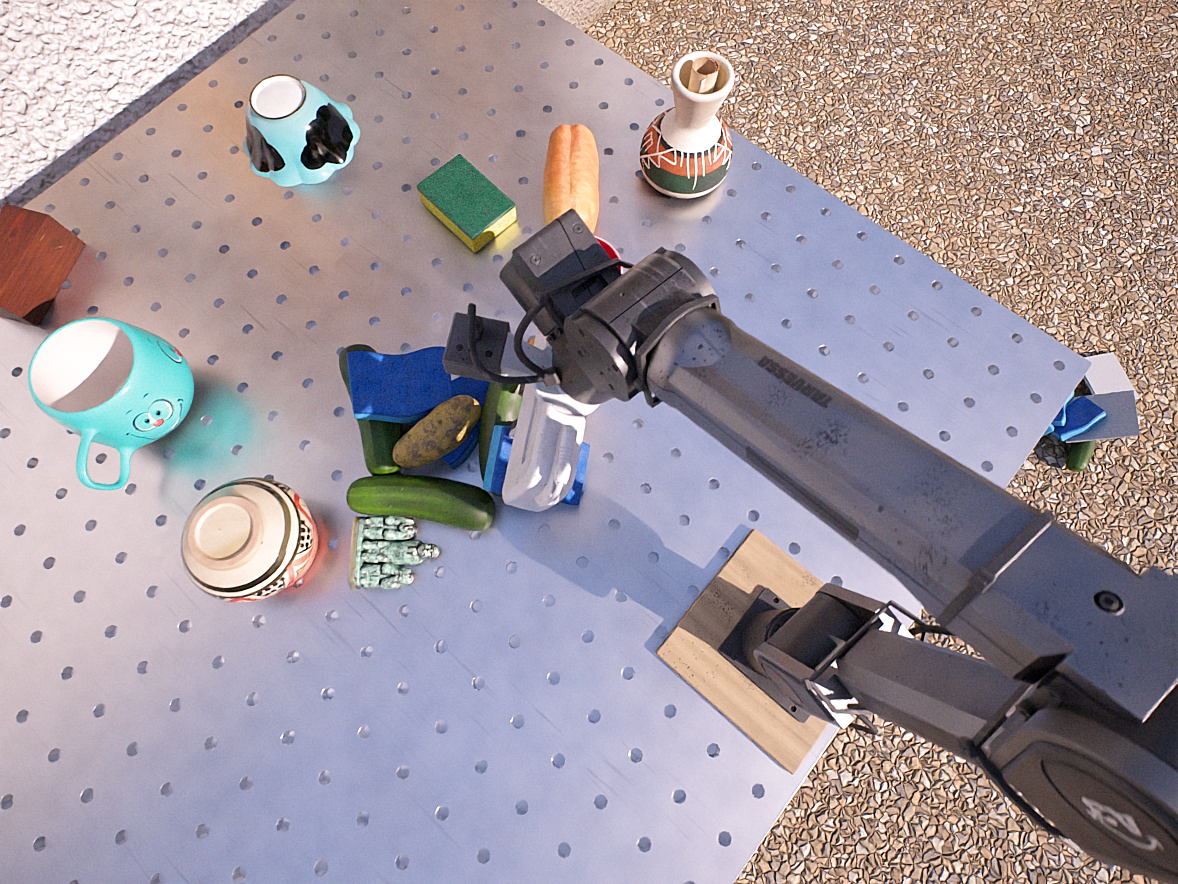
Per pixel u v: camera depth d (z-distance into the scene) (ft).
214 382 2.295
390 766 1.916
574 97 2.663
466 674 1.991
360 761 1.921
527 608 2.049
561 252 1.247
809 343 2.318
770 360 0.967
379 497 2.003
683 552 2.097
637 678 1.983
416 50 2.747
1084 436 4.654
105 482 2.188
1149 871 0.674
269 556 1.844
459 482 2.065
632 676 2.022
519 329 1.270
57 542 2.128
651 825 1.863
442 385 2.085
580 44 2.748
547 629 2.029
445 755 1.924
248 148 2.570
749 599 2.021
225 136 2.620
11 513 2.159
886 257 2.421
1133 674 0.636
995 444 2.197
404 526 2.053
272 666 2.005
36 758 1.934
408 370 2.068
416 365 2.080
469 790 1.895
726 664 1.964
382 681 1.988
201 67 3.637
